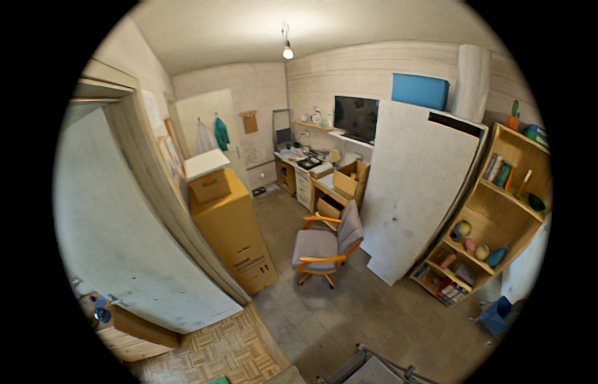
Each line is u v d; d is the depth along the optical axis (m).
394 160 1.172
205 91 1.858
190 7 0.349
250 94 2.288
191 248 0.818
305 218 1.677
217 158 0.934
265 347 1.097
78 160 0.249
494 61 0.411
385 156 1.229
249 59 1.791
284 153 2.750
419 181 1.011
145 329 0.695
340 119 1.827
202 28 0.603
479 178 0.719
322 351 1.060
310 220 1.702
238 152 2.475
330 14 0.659
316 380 0.828
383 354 0.943
